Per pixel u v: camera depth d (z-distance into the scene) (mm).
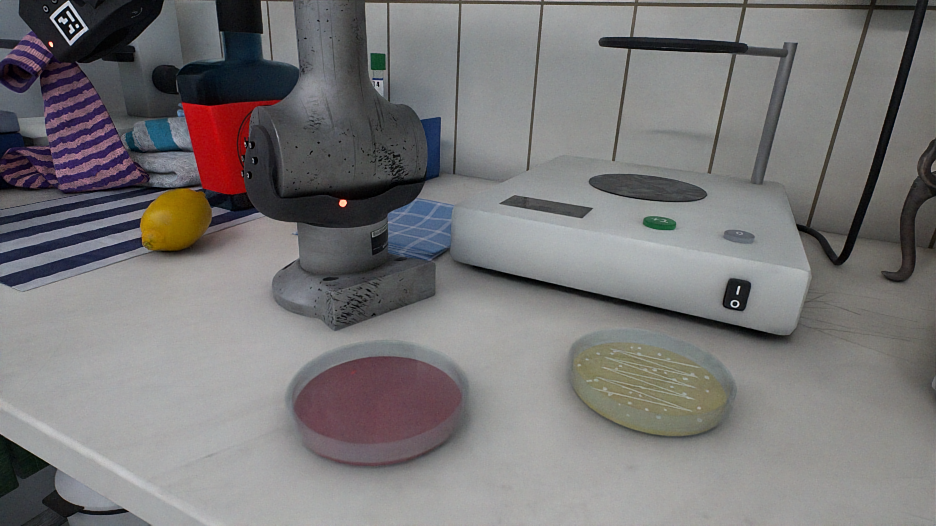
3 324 332
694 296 365
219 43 946
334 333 343
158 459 233
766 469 246
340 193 357
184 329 338
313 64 334
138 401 269
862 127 580
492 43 731
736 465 248
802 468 248
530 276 417
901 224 467
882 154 432
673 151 672
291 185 327
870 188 444
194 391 279
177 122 709
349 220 358
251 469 230
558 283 409
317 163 330
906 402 303
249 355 314
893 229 596
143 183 640
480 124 775
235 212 571
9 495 983
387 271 372
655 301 378
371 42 812
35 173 623
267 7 877
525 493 225
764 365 333
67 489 877
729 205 469
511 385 299
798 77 591
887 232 600
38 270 408
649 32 642
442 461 241
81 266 419
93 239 475
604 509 220
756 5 588
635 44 433
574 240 390
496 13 716
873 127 576
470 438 256
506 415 274
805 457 255
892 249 571
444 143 811
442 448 248
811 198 622
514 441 256
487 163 790
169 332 334
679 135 663
